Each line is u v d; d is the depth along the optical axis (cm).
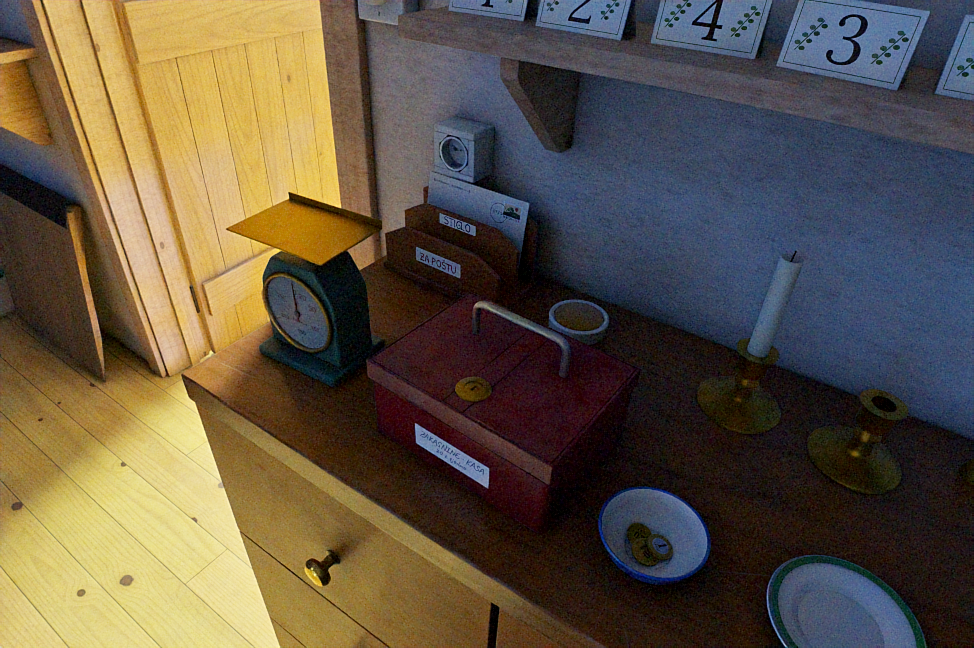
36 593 133.7
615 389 53.5
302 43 188.9
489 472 51.8
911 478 58.2
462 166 79.5
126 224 164.4
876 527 53.4
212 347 202.0
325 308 62.2
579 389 53.4
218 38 163.0
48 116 155.7
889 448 61.3
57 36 134.6
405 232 80.6
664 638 44.9
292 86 191.5
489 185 84.4
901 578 49.3
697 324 76.1
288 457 60.3
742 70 46.3
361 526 59.2
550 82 64.2
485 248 78.8
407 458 58.3
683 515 51.4
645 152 69.3
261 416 62.0
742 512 54.4
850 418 64.8
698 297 74.2
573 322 72.9
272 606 93.0
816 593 47.6
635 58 49.2
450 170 81.0
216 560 142.7
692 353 73.1
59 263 178.4
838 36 45.1
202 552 144.3
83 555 142.0
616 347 73.5
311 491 62.1
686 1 51.0
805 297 66.7
